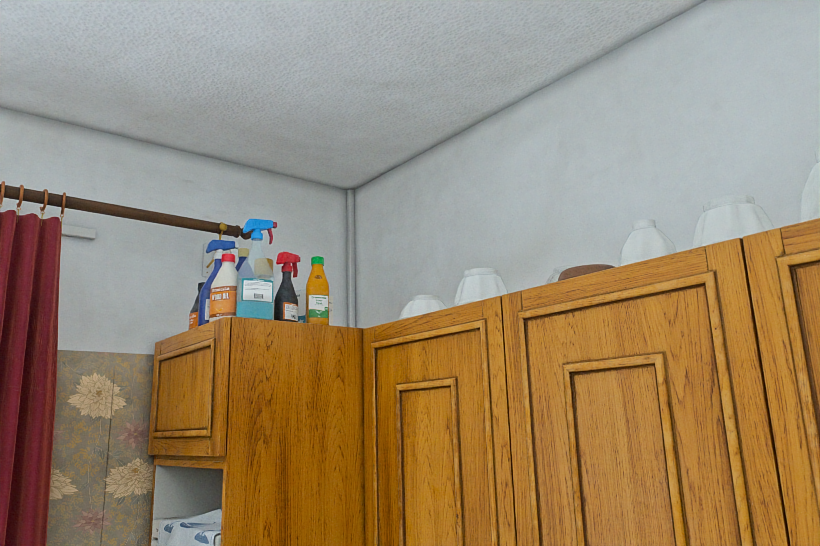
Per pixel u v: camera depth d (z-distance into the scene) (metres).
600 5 1.619
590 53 1.826
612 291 1.309
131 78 1.889
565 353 1.382
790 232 1.059
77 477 1.952
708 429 1.123
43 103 2.015
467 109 2.125
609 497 1.257
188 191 2.356
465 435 1.586
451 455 1.615
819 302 1.013
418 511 1.685
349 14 1.628
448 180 2.308
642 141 1.704
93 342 2.057
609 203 1.760
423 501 1.675
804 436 1.005
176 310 2.240
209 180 2.415
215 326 1.767
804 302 1.030
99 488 1.982
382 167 2.569
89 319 2.064
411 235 2.437
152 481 2.079
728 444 1.087
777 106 1.444
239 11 1.605
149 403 2.122
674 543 1.145
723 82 1.550
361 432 1.916
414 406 1.752
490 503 1.483
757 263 1.093
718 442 1.107
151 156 2.298
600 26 1.704
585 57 1.845
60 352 1.993
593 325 1.336
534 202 1.974
